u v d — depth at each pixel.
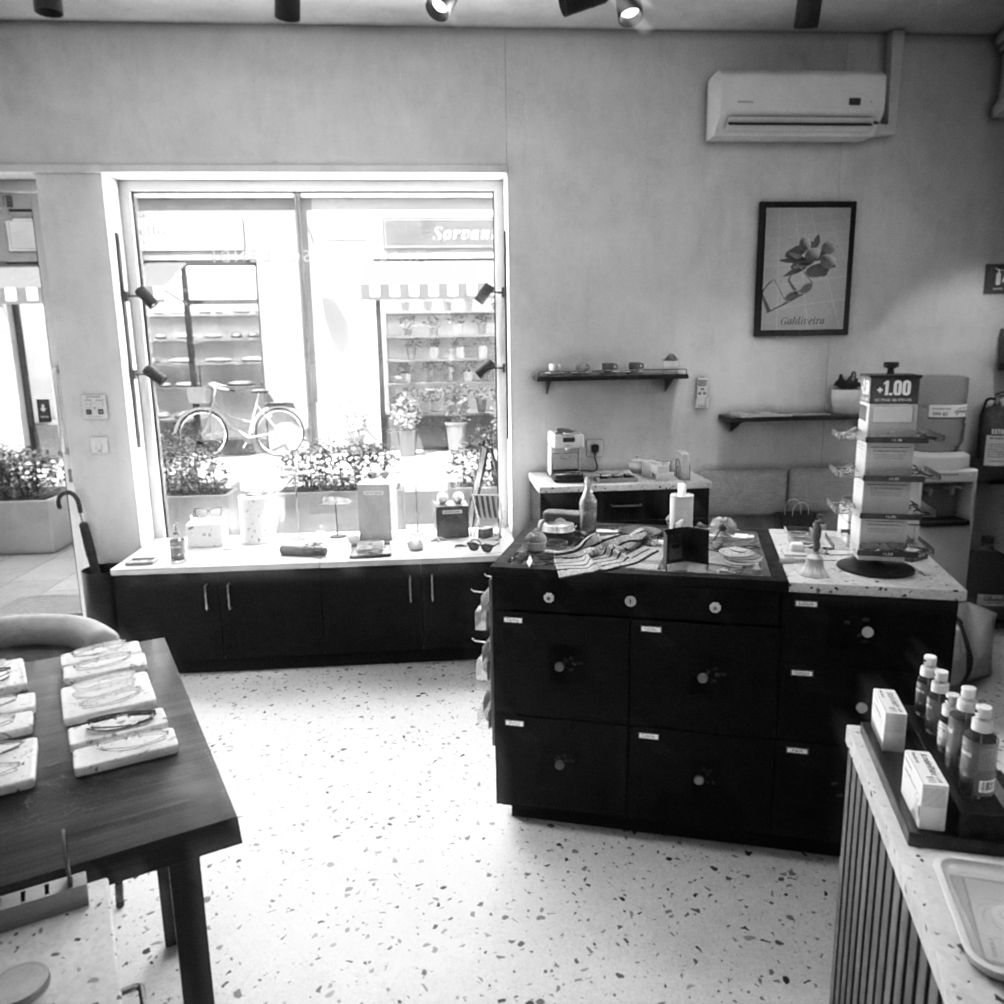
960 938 0.813
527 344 4.000
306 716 3.357
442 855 2.430
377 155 3.770
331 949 2.058
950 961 0.802
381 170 3.773
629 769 2.423
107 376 3.861
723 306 4.046
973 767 0.972
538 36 3.728
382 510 4.052
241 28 3.617
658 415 4.128
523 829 2.553
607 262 3.955
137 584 3.670
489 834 2.530
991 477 4.183
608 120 3.826
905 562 2.369
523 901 2.224
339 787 2.813
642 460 3.976
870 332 4.137
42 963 1.041
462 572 3.790
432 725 3.260
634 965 1.989
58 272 3.751
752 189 3.946
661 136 3.861
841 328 4.097
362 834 2.540
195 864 1.610
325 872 2.360
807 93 3.686
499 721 2.494
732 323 4.067
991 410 4.147
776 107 3.686
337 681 3.702
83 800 1.417
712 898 2.224
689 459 3.801
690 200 3.931
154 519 4.201
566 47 3.747
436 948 2.056
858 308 4.107
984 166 4.020
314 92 3.694
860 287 4.087
